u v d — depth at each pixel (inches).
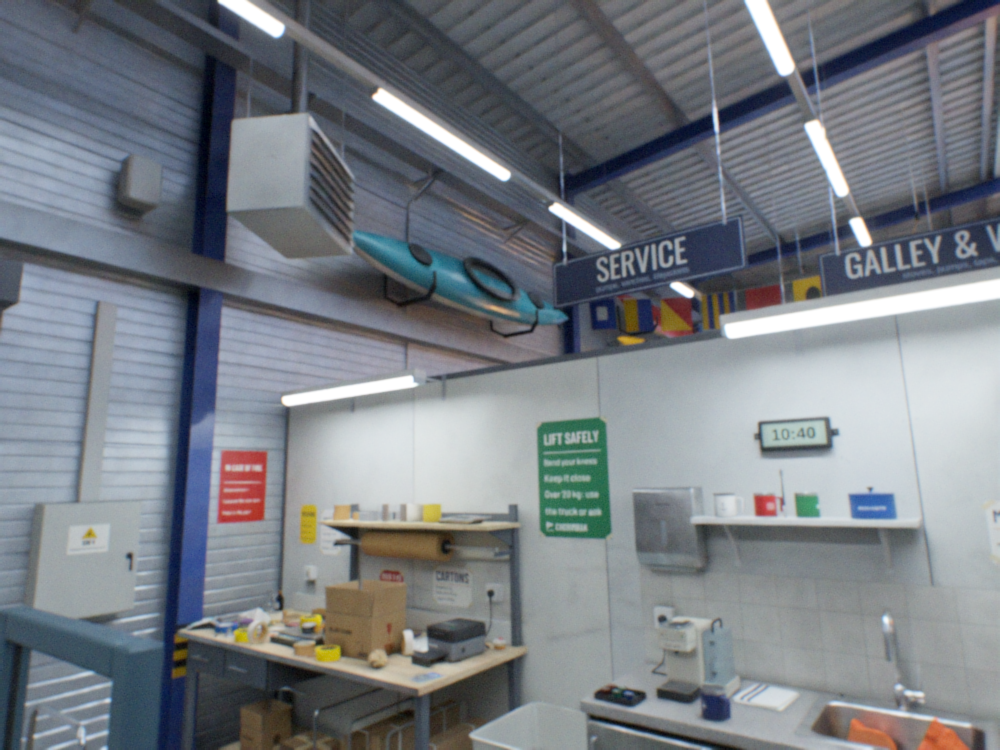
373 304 221.75
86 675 138.50
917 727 83.88
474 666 113.31
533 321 264.18
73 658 60.97
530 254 311.59
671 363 116.91
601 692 93.93
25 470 134.16
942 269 163.61
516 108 278.86
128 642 57.03
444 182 248.84
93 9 157.20
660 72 271.72
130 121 161.16
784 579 100.26
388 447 159.18
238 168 148.16
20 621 70.26
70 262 145.41
